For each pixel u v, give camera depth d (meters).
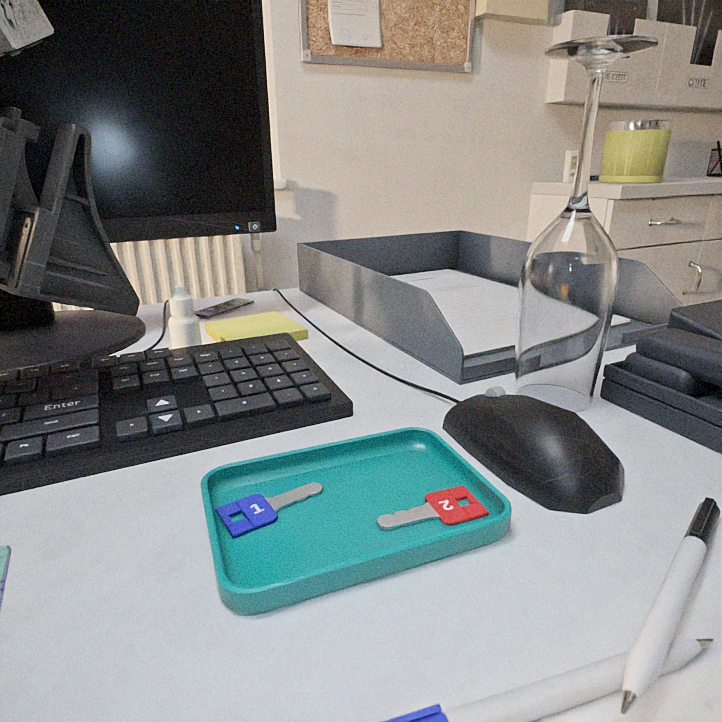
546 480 0.248
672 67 1.743
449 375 0.395
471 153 1.606
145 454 0.289
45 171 0.432
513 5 1.445
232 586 0.187
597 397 0.363
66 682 0.168
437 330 0.399
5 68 0.401
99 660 0.175
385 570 0.205
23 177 0.352
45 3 0.399
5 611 0.195
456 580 0.207
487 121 1.594
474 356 0.431
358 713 0.157
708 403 0.295
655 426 0.323
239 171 0.498
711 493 0.258
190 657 0.176
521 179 1.718
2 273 0.287
